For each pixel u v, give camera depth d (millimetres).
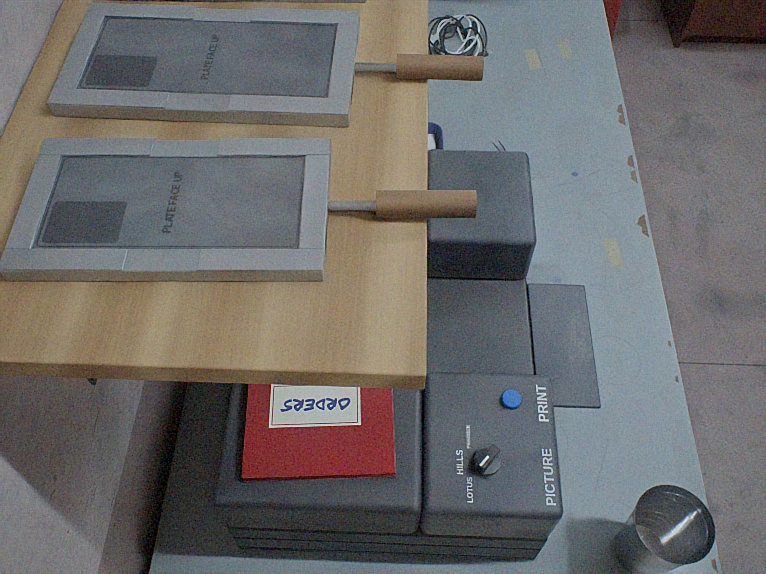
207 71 473
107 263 388
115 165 428
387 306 386
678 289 1865
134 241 397
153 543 779
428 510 607
